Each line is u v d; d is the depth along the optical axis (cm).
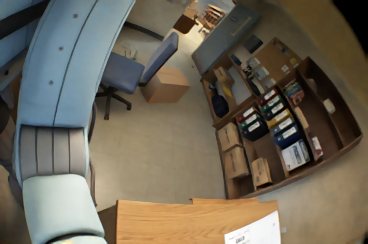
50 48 8.1
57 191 11.2
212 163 194.8
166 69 178.4
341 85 67.3
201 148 196.6
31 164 11.0
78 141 15.1
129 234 31.2
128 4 10.7
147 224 34.6
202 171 178.7
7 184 69.5
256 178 149.0
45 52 8.1
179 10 241.9
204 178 175.3
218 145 217.7
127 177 129.6
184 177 161.0
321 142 98.2
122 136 145.5
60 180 12.7
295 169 125.3
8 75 9.7
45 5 7.9
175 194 145.9
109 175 122.0
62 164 13.6
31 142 11.1
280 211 128.3
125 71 121.3
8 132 20.8
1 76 8.5
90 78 12.5
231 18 225.8
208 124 231.8
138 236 32.0
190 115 217.5
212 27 562.3
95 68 12.5
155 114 182.0
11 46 7.5
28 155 10.7
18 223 63.1
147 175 140.4
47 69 8.8
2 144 19.8
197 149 191.6
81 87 11.9
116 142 139.3
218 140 214.7
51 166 12.6
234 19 218.7
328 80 72.8
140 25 276.0
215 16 884.4
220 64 254.7
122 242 29.5
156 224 35.7
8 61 8.5
